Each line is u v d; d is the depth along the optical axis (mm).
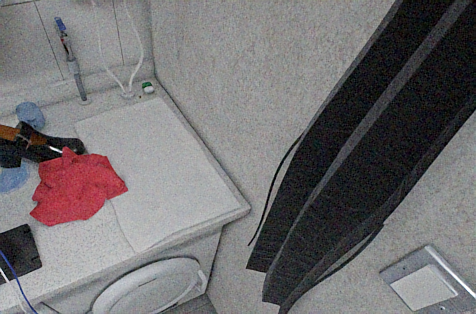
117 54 817
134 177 699
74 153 706
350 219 383
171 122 797
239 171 655
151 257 813
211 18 524
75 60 734
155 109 824
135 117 807
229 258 951
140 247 604
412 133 263
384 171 304
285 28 384
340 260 465
